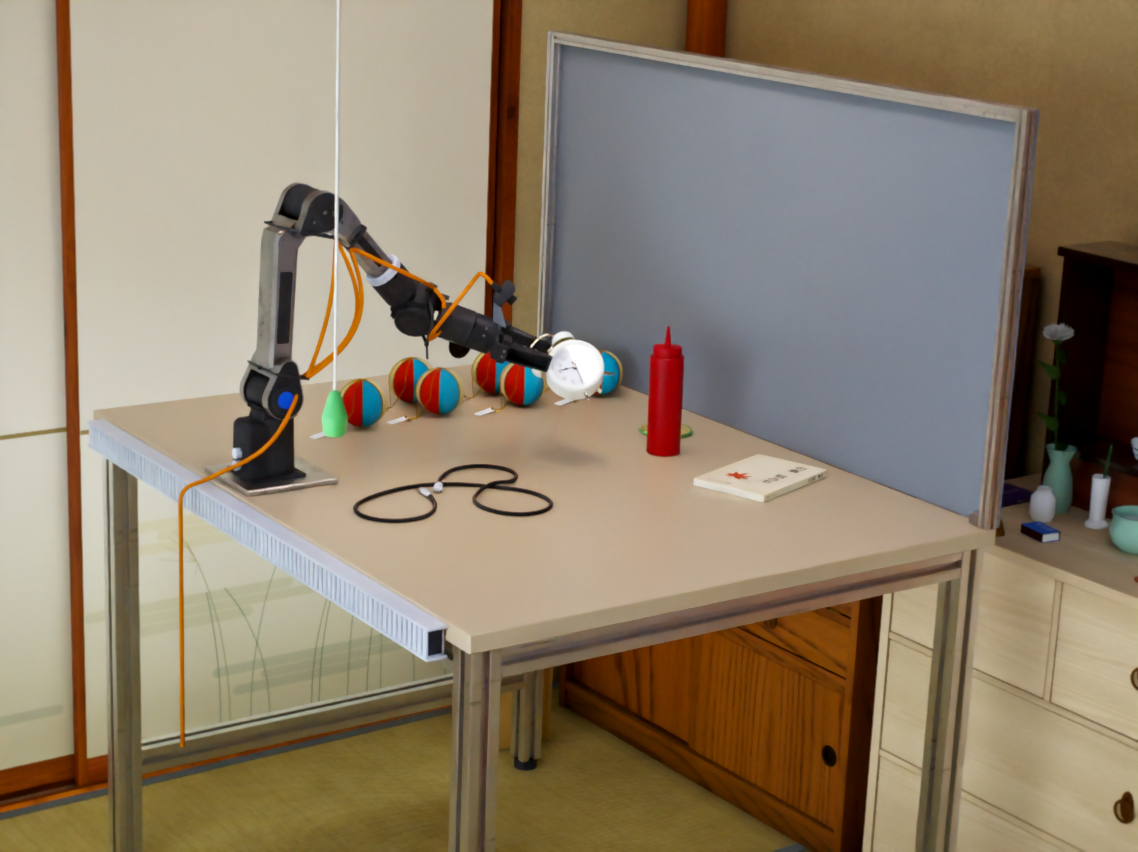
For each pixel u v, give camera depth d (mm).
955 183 3117
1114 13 3625
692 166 3626
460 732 2703
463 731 2689
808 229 3398
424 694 4036
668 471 3350
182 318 3966
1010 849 3486
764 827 4024
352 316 4181
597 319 3913
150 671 4105
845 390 3371
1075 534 3482
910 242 3209
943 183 3137
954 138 3108
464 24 4172
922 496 3254
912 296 3220
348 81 4052
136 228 3868
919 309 3211
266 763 4212
